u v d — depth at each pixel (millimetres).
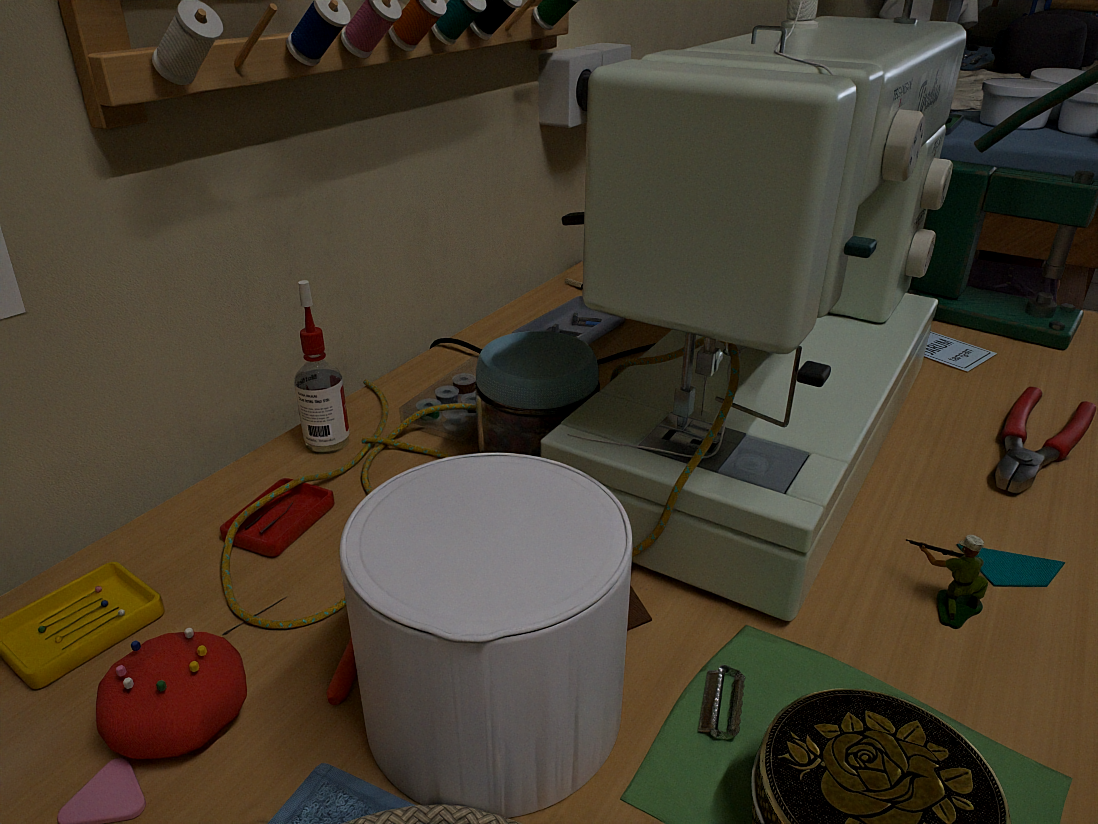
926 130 566
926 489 596
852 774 340
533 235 965
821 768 342
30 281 493
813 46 468
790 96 349
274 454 632
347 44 599
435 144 774
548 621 320
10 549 526
